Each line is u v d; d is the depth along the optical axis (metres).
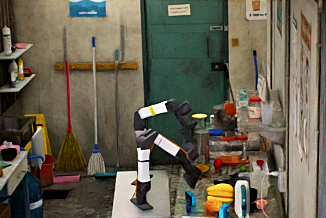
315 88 3.088
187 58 7.991
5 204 6.197
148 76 8.048
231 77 7.987
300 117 3.672
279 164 5.071
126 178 5.251
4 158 5.922
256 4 7.785
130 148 8.223
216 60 7.979
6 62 7.691
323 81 2.845
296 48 3.818
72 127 8.189
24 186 6.206
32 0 7.863
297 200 3.889
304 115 3.487
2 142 6.688
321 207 2.962
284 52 4.361
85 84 8.065
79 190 7.625
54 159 7.813
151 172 5.354
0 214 6.002
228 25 7.853
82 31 7.925
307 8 3.332
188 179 4.885
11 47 7.399
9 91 7.265
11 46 7.746
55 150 8.261
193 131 5.056
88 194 7.515
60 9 7.876
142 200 4.754
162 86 8.076
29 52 8.001
